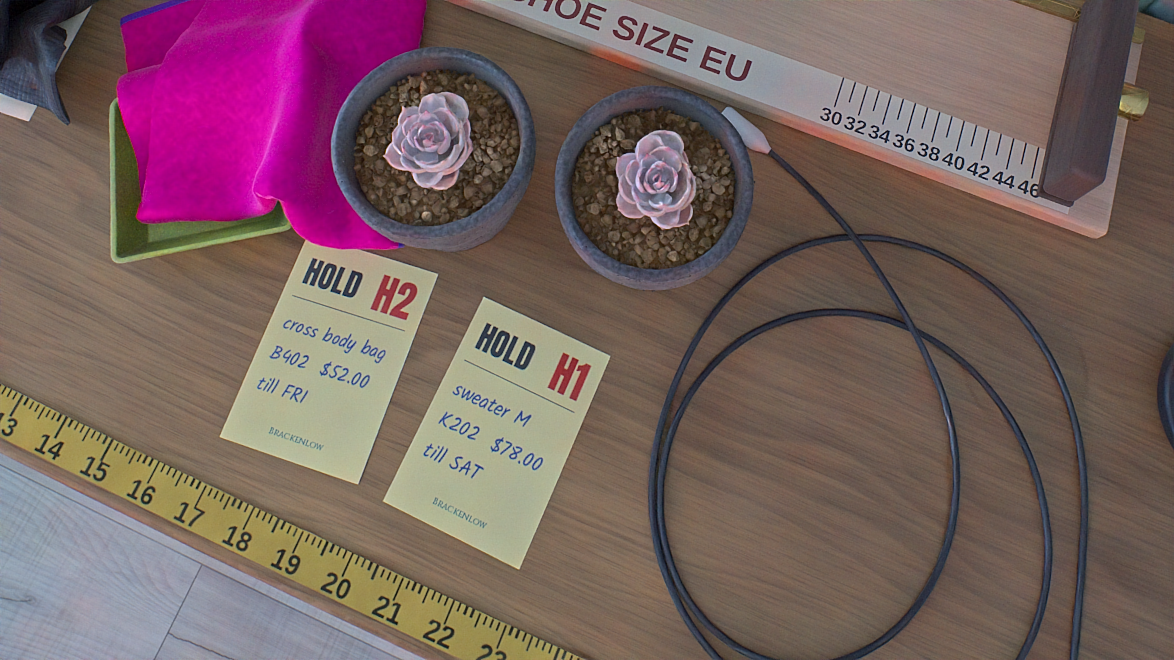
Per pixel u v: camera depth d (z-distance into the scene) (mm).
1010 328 513
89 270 507
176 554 1217
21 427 475
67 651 1171
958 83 551
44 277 505
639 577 462
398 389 491
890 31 562
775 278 519
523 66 560
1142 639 459
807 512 476
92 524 1225
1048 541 471
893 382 501
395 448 480
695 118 477
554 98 554
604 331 505
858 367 503
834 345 506
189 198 508
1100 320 517
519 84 556
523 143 456
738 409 493
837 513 476
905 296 518
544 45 566
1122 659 455
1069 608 463
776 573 465
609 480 478
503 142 465
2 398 480
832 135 539
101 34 559
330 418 484
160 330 497
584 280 514
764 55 553
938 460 487
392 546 463
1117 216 539
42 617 1184
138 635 1180
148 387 486
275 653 1179
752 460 484
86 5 547
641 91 468
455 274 513
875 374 502
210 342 496
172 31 558
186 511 464
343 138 455
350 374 492
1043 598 461
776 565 466
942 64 555
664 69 548
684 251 449
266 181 481
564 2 562
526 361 497
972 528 475
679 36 556
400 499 471
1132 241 534
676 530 470
